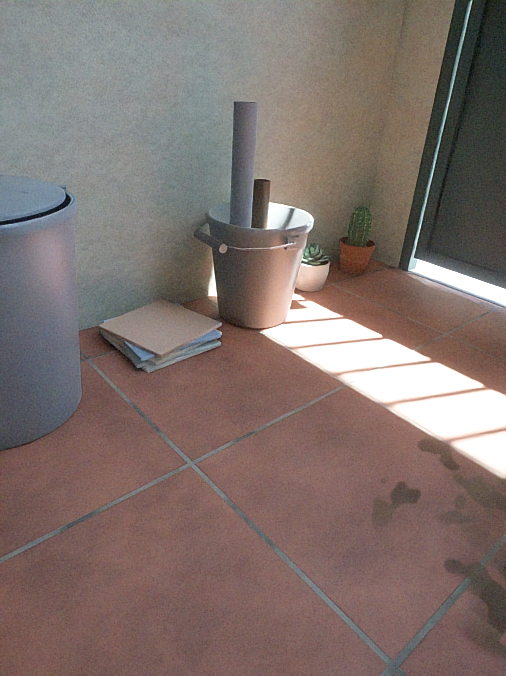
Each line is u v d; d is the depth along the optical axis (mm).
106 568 464
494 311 1069
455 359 868
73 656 393
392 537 518
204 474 580
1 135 666
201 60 813
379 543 510
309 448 633
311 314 992
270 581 463
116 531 501
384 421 695
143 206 852
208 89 843
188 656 399
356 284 1155
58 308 564
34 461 580
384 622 435
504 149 1013
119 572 461
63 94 696
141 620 422
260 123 945
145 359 755
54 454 593
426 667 404
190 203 914
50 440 614
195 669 390
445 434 678
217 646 407
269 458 612
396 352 876
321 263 1121
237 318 911
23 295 513
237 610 436
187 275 978
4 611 421
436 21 1033
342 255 1204
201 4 775
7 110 659
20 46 639
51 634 407
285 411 700
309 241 1183
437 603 455
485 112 1021
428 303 1084
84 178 765
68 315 590
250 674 390
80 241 802
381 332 942
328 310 1015
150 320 846
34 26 640
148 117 793
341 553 496
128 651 399
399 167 1193
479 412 730
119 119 763
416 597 459
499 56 973
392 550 503
